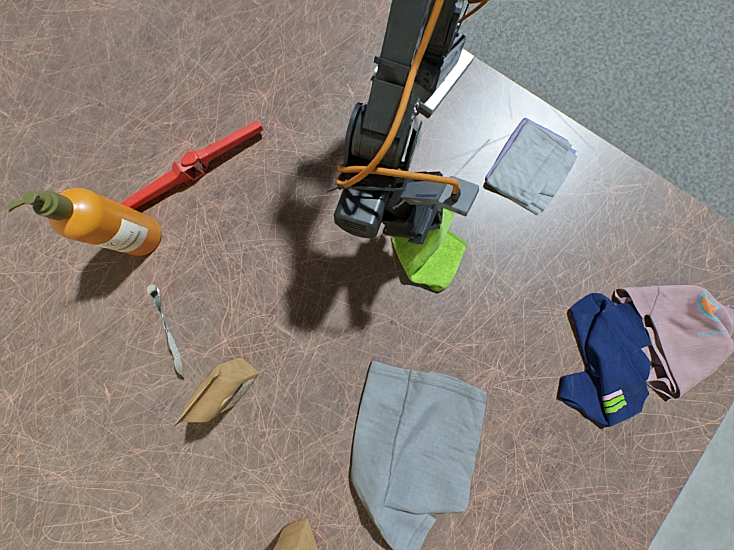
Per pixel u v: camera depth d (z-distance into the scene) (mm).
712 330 643
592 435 653
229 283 700
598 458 648
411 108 375
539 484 643
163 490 648
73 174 735
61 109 756
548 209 714
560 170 712
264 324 688
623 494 639
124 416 667
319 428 660
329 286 697
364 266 702
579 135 735
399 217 547
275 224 716
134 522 641
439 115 745
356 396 668
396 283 696
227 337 685
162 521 641
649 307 673
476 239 707
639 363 650
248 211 720
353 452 643
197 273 703
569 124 739
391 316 688
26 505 647
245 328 687
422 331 683
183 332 688
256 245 710
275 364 677
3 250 714
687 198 714
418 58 354
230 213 720
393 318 687
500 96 749
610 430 654
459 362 674
